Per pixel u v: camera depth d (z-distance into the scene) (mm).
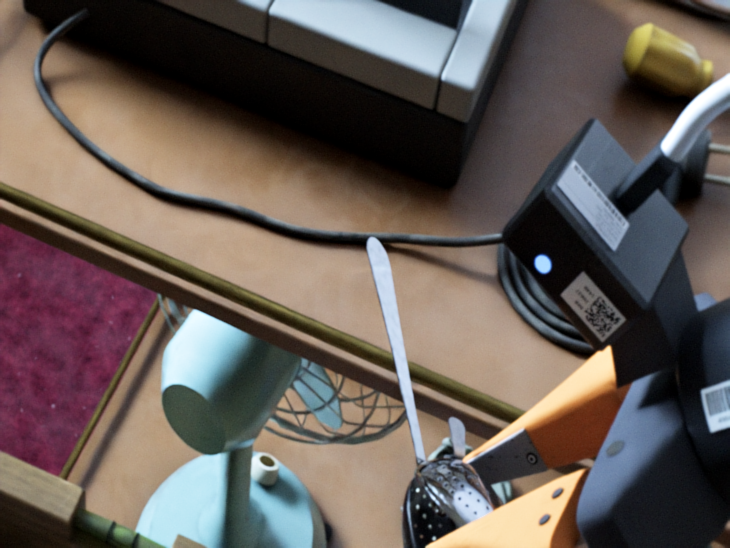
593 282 379
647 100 842
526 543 390
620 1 899
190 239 746
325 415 1102
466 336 719
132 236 744
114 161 770
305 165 787
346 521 1246
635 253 382
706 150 773
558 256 382
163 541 1175
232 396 962
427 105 749
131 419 1297
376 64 747
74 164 773
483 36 757
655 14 893
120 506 1238
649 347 389
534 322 722
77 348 1614
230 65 792
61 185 762
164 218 753
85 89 811
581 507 381
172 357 982
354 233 751
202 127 800
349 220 763
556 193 376
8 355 1600
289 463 1280
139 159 780
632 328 388
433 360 707
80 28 826
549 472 1297
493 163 800
